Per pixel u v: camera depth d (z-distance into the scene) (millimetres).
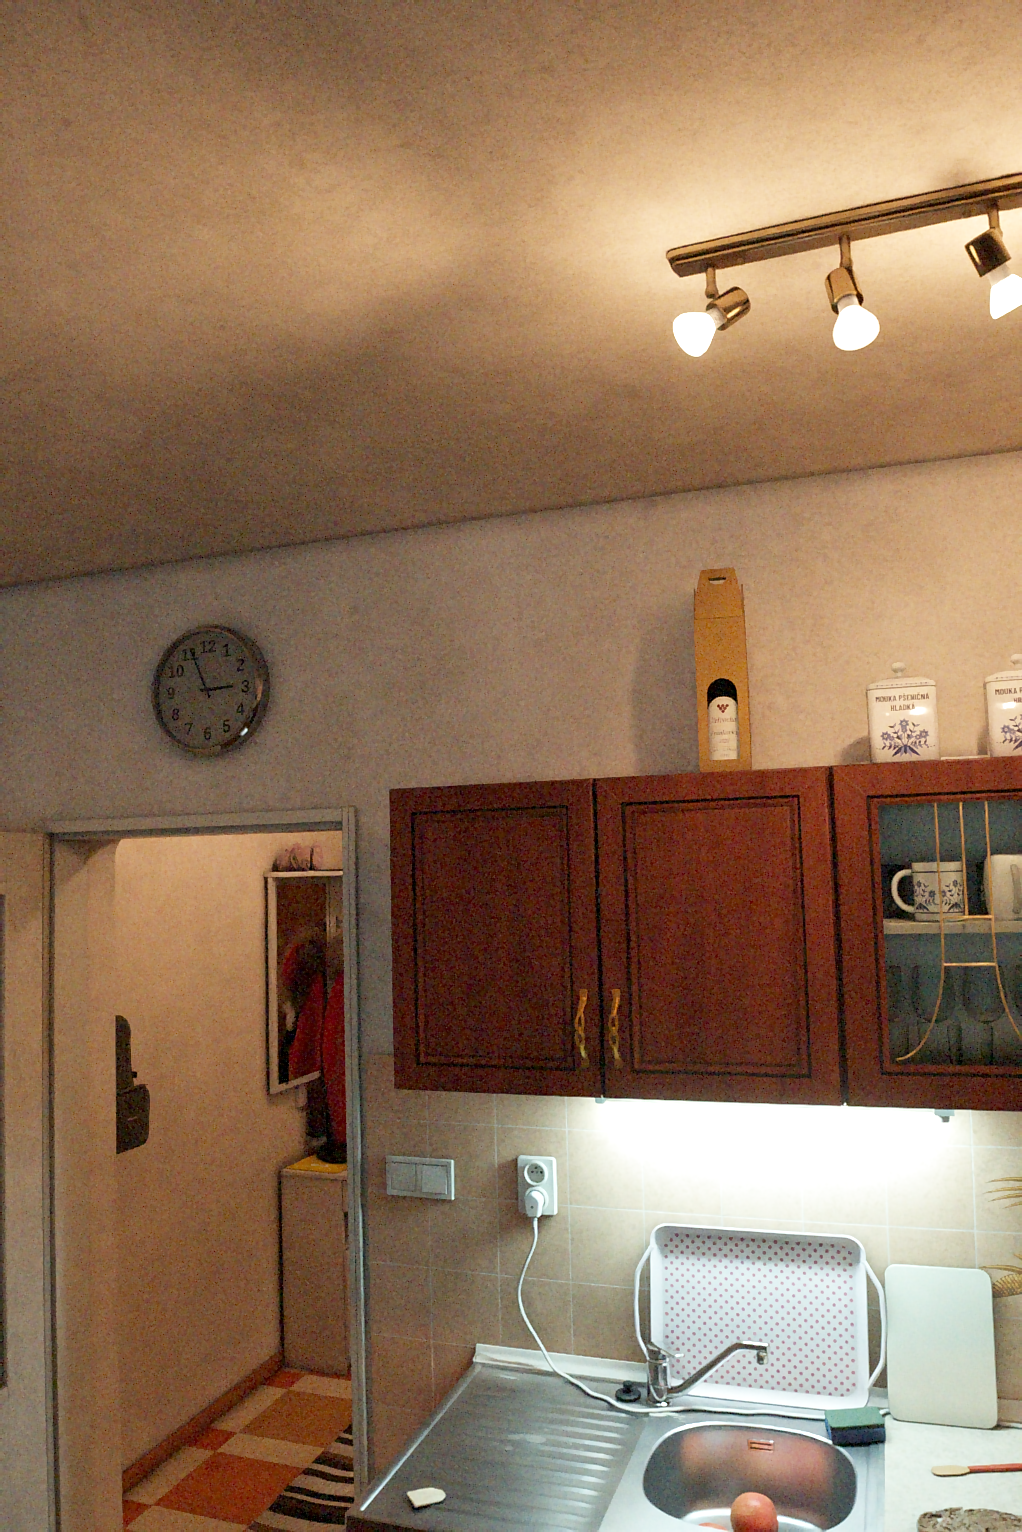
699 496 2221
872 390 1758
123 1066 3115
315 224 1267
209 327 1502
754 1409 1964
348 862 2397
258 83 1028
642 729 2220
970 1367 1876
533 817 1956
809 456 2044
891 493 2097
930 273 1401
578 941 1901
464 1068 1949
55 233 1262
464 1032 1961
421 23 959
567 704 2276
